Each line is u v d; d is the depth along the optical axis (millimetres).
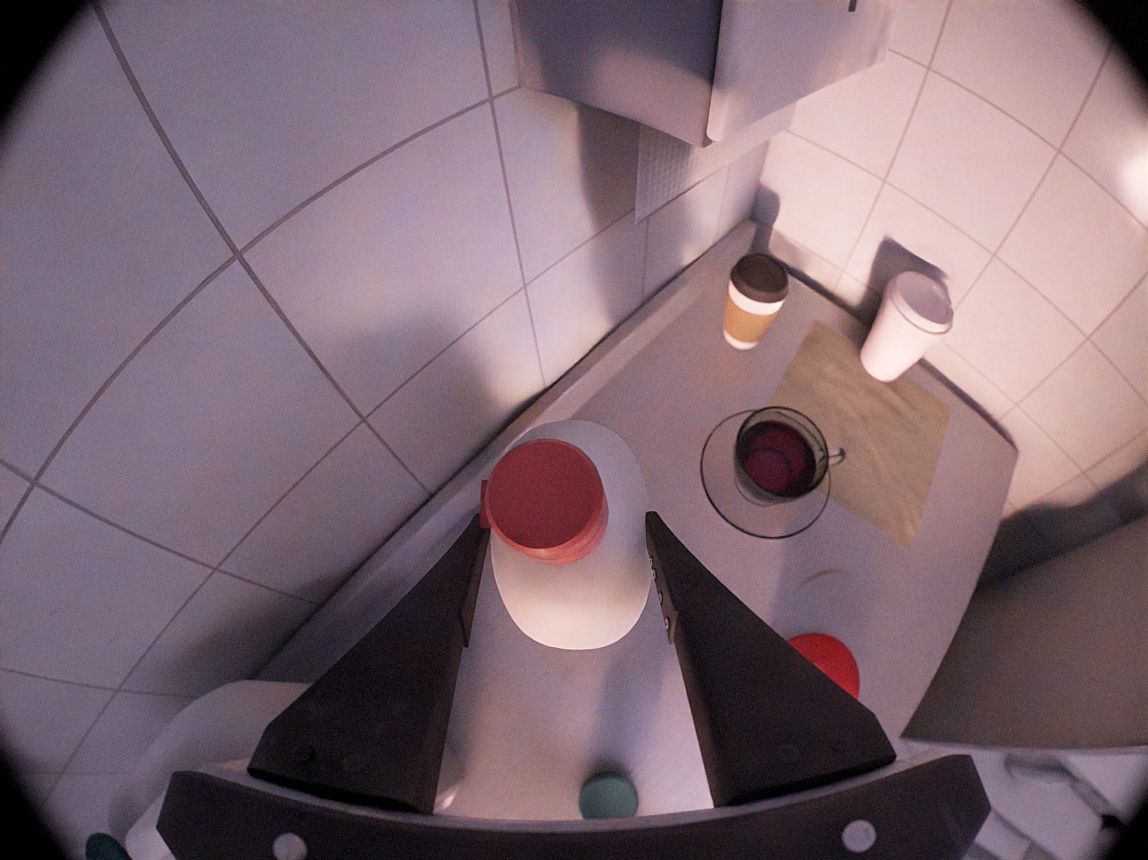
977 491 447
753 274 457
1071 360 351
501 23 176
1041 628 443
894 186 411
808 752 73
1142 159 159
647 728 369
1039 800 481
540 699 384
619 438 180
